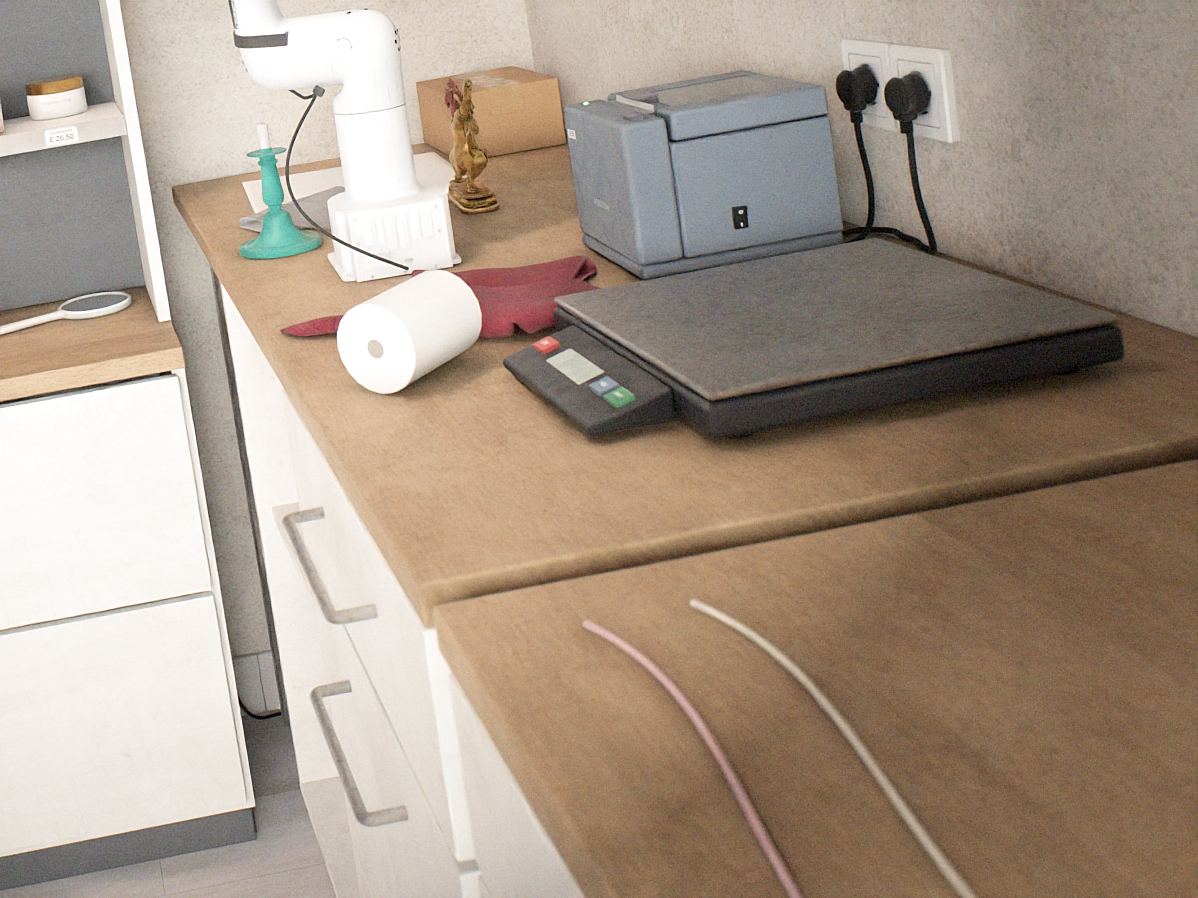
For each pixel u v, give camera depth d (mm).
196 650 2126
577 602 869
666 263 1478
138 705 2127
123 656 2119
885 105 1469
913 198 1464
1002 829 621
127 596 2112
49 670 2113
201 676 2130
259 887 2121
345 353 1297
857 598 823
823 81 1596
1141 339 1129
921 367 1055
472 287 1492
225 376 2539
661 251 1473
